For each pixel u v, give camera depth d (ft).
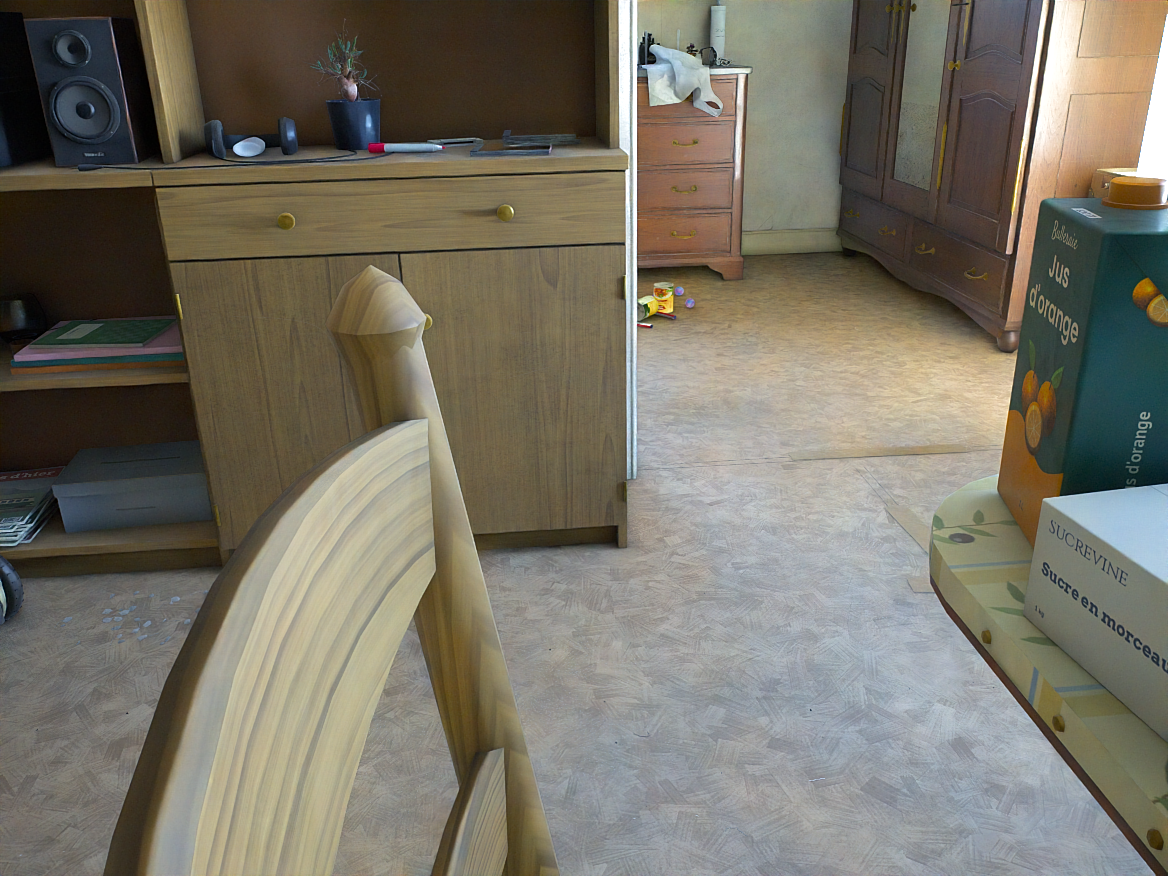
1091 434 1.487
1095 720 1.249
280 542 0.620
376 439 0.904
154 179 5.478
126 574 6.542
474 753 1.187
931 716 5.009
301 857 0.603
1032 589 1.443
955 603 1.591
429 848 4.272
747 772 4.663
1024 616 1.471
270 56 6.333
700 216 13.470
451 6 6.313
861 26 13.571
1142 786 1.140
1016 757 4.715
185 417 7.211
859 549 6.625
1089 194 9.556
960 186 10.944
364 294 0.979
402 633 0.964
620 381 6.182
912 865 4.124
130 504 6.539
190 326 5.814
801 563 6.470
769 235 15.236
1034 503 1.640
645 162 13.128
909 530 6.837
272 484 6.245
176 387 7.118
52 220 6.603
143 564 6.558
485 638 1.145
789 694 5.201
